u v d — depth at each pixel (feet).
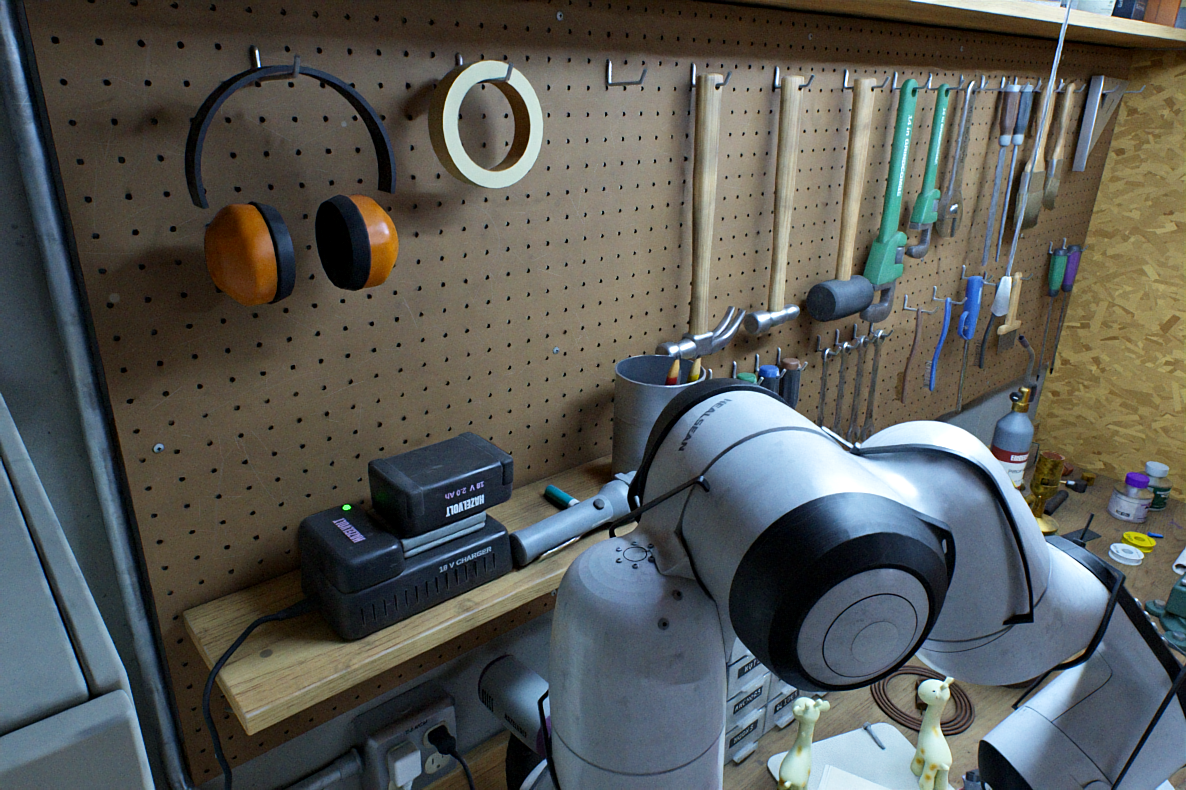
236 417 2.198
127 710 0.890
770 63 3.188
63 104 1.735
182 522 2.189
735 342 3.602
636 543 1.507
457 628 2.272
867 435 4.744
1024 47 4.556
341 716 2.871
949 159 4.380
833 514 1.218
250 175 2.031
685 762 1.481
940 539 1.319
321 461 2.412
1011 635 1.545
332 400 2.374
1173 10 4.740
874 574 1.177
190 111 1.899
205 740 2.442
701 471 1.444
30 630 0.992
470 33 2.307
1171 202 5.823
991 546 1.457
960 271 4.895
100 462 2.022
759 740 3.823
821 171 3.635
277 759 2.744
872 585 1.175
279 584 2.388
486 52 2.358
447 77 2.173
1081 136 5.335
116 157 1.829
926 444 1.487
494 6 2.330
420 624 2.234
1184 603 4.593
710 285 3.364
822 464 1.343
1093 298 6.353
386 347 2.439
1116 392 6.382
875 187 3.974
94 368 1.958
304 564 2.288
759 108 3.227
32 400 1.939
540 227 2.685
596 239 2.866
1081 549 1.766
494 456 2.397
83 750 0.863
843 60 3.493
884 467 1.501
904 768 3.671
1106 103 5.394
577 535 2.602
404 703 2.971
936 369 5.102
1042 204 5.179
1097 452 6.591
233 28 1.905
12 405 1.915
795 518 1.234
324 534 2.206
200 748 2.439
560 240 2.759
